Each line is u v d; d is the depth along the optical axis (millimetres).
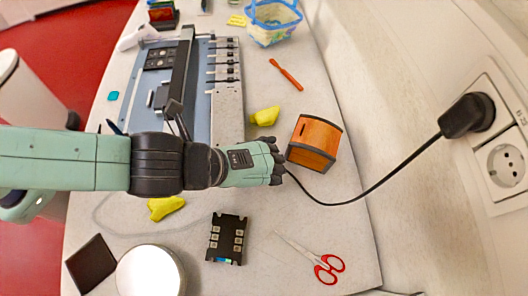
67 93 1514
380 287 468
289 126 634
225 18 860
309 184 559
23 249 931
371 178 528
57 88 1532
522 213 130
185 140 326
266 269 457
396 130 424
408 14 258
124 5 2159
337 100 699
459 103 165
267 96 677
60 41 1833
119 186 214
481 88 162
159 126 568
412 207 379
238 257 436
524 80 126
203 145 297
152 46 715
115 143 214
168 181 242
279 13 802
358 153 590
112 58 717
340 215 527
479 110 153
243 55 756
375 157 508
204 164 293
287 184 555
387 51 423
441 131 191
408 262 378
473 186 189
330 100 692
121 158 219
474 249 235
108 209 479
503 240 145
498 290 140
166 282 365
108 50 1773
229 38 720
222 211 510
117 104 623
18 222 420
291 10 762
